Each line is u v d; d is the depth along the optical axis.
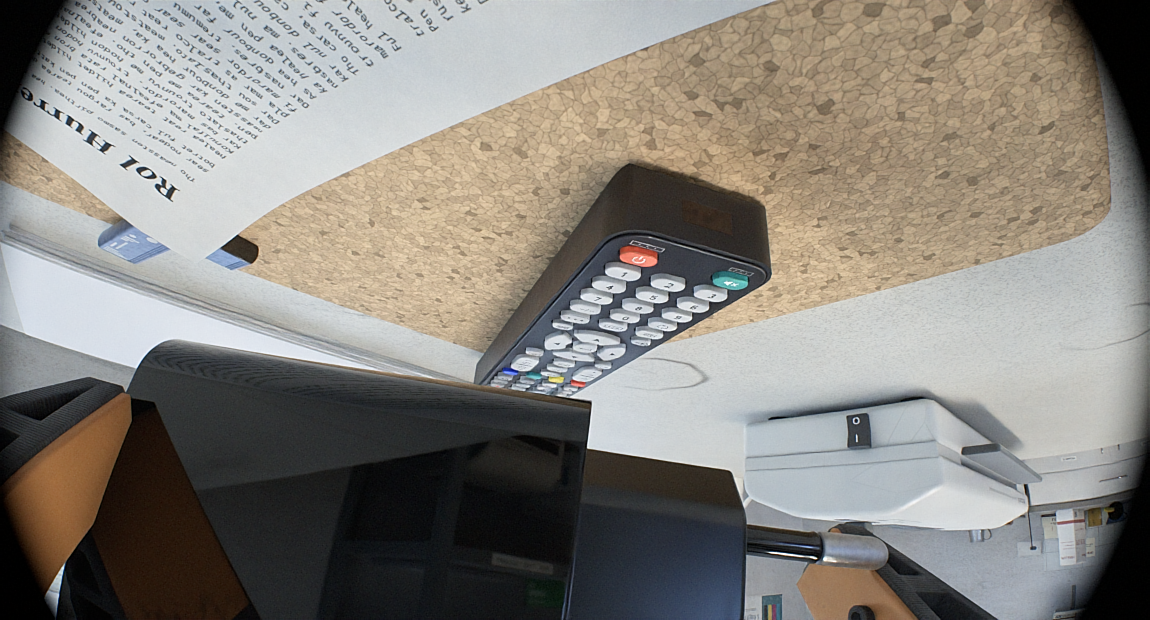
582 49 0.096
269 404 0.054
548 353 0.202
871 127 0.108
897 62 0.091
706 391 0.322
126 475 0.050
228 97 0.112
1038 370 0.245
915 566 0.063
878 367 0.258
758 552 0.059
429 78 0.106
